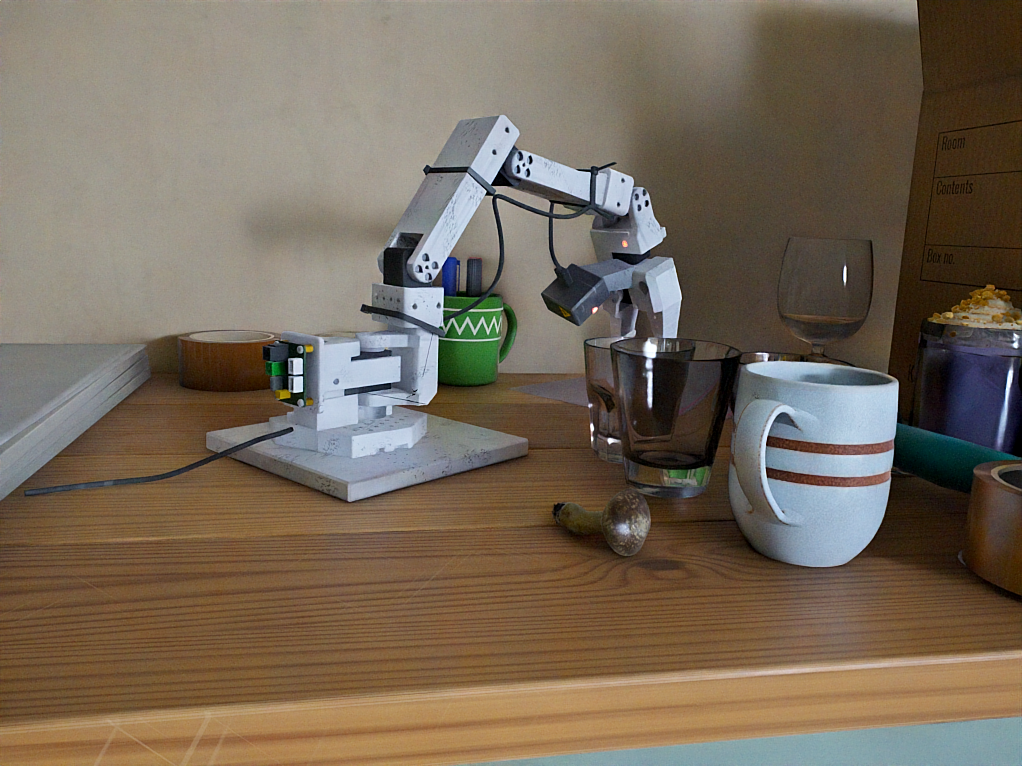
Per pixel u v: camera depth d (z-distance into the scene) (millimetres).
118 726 298
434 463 577
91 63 886
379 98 948
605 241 783
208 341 839
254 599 391
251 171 935
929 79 793
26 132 886
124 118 901
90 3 876
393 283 631
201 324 954
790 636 376
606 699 335
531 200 1002
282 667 333
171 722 301
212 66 908
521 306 1024
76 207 908
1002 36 698
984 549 437
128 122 902
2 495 509
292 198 949
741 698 347
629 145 1013
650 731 341
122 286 931
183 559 432
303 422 596
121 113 900
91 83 889
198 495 531
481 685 326
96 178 906
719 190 1046
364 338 617
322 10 920
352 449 577
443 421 694
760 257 1073
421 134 964
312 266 967
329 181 953
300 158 943
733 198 1052
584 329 1045
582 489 573
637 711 339
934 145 789
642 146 1017
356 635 361
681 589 420
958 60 752
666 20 995
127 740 299
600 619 384
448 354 902
